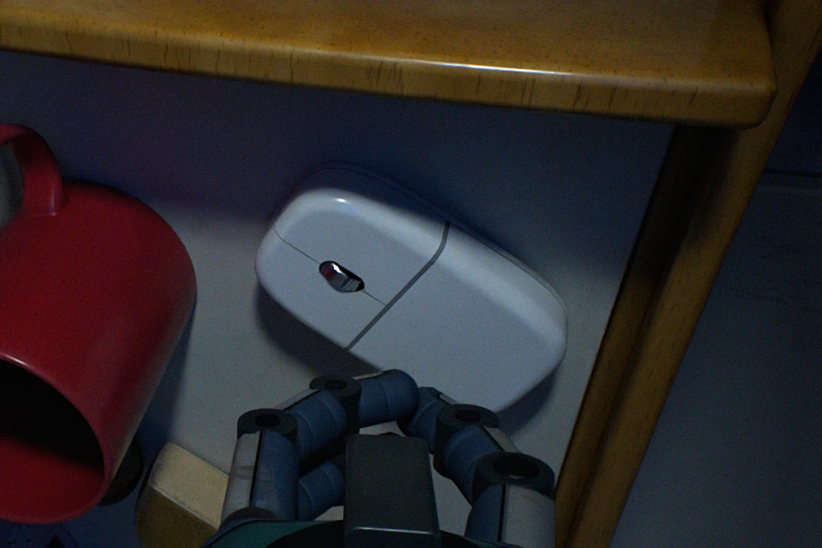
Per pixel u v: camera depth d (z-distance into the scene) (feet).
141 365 1.117
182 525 1.461
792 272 3.145
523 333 1.106
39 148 1.144
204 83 1.106
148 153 1.184
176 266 1.219
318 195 1.075
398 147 1.091
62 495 1.172
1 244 1.145
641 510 2.467
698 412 2.711
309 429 0.819
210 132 1.143
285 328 1.296
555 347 1.110
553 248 1.120
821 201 3.418
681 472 2.557
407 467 0.565
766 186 3.449
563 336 1.113
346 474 0.568
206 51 0.901
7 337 1.009
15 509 1.173
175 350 1.375
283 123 1.110
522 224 1.111
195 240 1.245
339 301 1.146
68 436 1.257
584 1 0.923
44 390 1.312
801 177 3.477
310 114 1.095
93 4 0.943
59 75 1.151
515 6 0.921
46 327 1.033
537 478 0.779
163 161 1.185
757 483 2.532
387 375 0.891
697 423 2.681
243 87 1.096
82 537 1.715
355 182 1.086
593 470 1.272
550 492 0.780
